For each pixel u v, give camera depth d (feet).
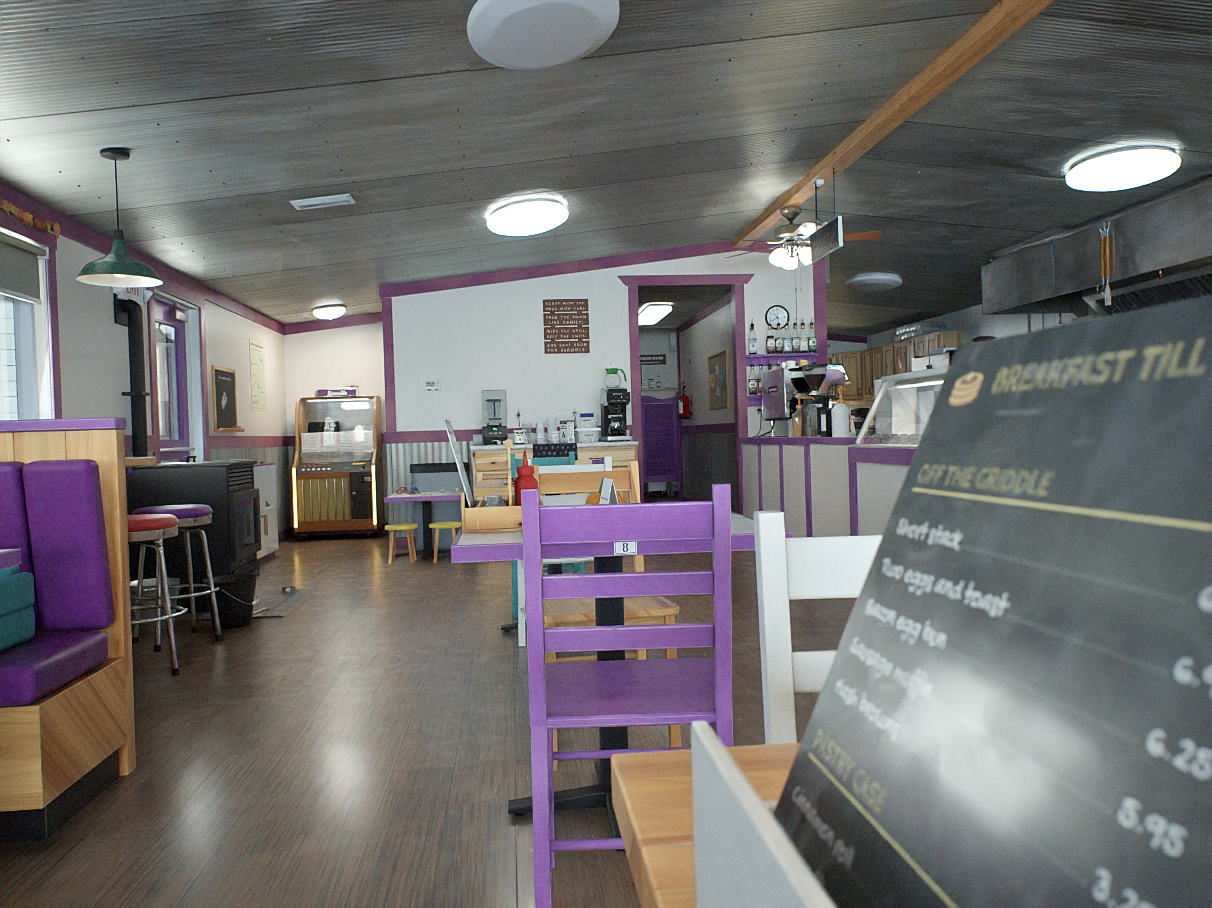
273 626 16.154
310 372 31.822
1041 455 1.016
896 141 18.802
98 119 12.301
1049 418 1.029
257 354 28.269
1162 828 0.678
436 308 27.426
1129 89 15.588
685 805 1.860
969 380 1.253
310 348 31.813
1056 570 0.912
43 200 15.225
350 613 17.146
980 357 1.248
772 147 18.539
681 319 38.605
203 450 23.071
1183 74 14.894
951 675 1.016
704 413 36.287
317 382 31.848
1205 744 0.670
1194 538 0.757
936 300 36.282
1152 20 13.257
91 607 8.673
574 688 6.178
